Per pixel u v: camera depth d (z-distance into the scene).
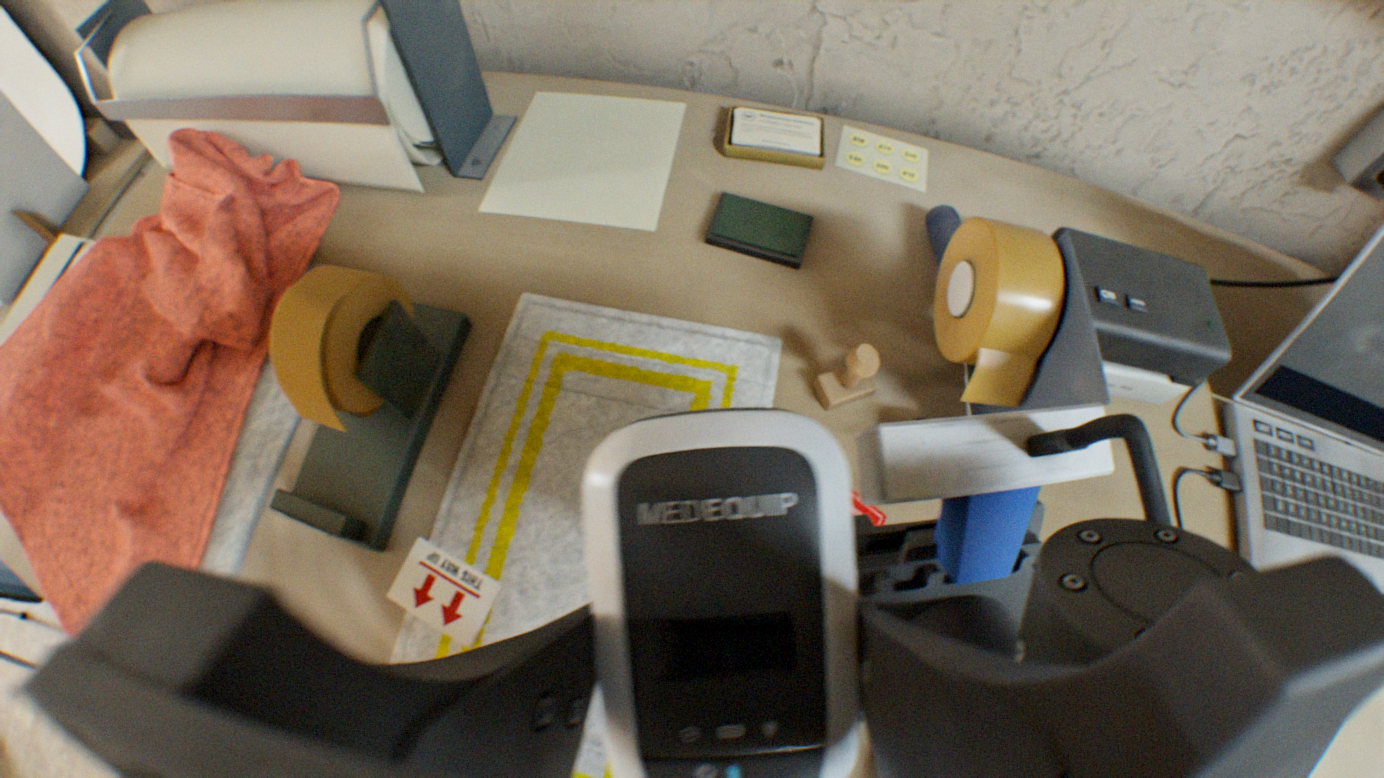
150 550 0.337
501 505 0.379
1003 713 0.054
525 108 0.580
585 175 0.527
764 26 0.522
